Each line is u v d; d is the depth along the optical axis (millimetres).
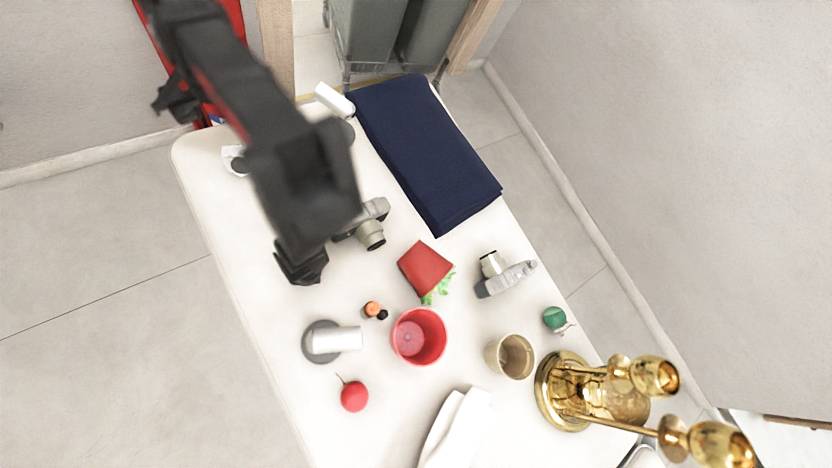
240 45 305
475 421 592
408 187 772
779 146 1051
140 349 1009
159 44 347
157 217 1143
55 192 1064
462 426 588
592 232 1777
